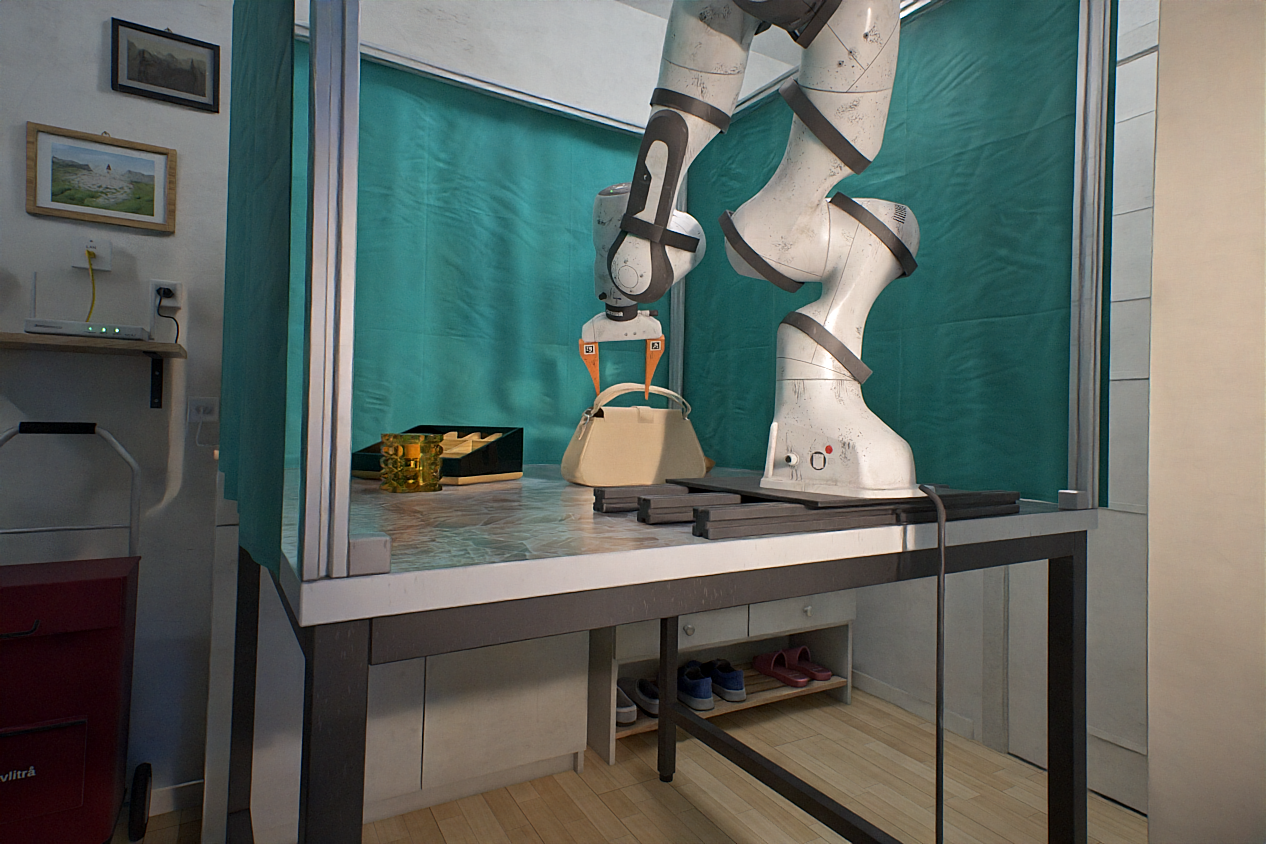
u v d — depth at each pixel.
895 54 0.792
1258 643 0.491
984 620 2.259
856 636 2.732
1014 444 1.212
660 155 0.892
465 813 1.796
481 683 1.839
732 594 0.705
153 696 1.786
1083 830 1.069
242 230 0.946
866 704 2.551
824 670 2.554
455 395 1.703
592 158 1.909
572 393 1.865
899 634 2.557
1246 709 0.496
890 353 1.430
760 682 2.506
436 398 1.693
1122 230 1.952
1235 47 0.511
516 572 0.570
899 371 1.414
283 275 0.529
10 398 1.650
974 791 1.970
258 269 0.607
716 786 1.952
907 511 0.864
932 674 2.435
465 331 1.711
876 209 0.899
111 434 1.741
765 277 0.924
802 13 0.756
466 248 1.714
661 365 2.038
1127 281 1.937
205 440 1.837
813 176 0.851
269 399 0.544
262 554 0.539
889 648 2.594
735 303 1.842
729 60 0.855
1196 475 0.522
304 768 0.512
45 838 1.406
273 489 0.528
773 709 2.483
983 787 1.993
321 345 0.492
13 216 1.653
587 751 2.138
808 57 0.804
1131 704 1.907
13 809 1.372
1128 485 1.922
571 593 0.608
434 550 0.610
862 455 0.820
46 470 1.681
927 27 1.377
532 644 1.910
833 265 0.909
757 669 2.601
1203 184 0.524
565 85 2.347
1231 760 0.503
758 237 0.901
